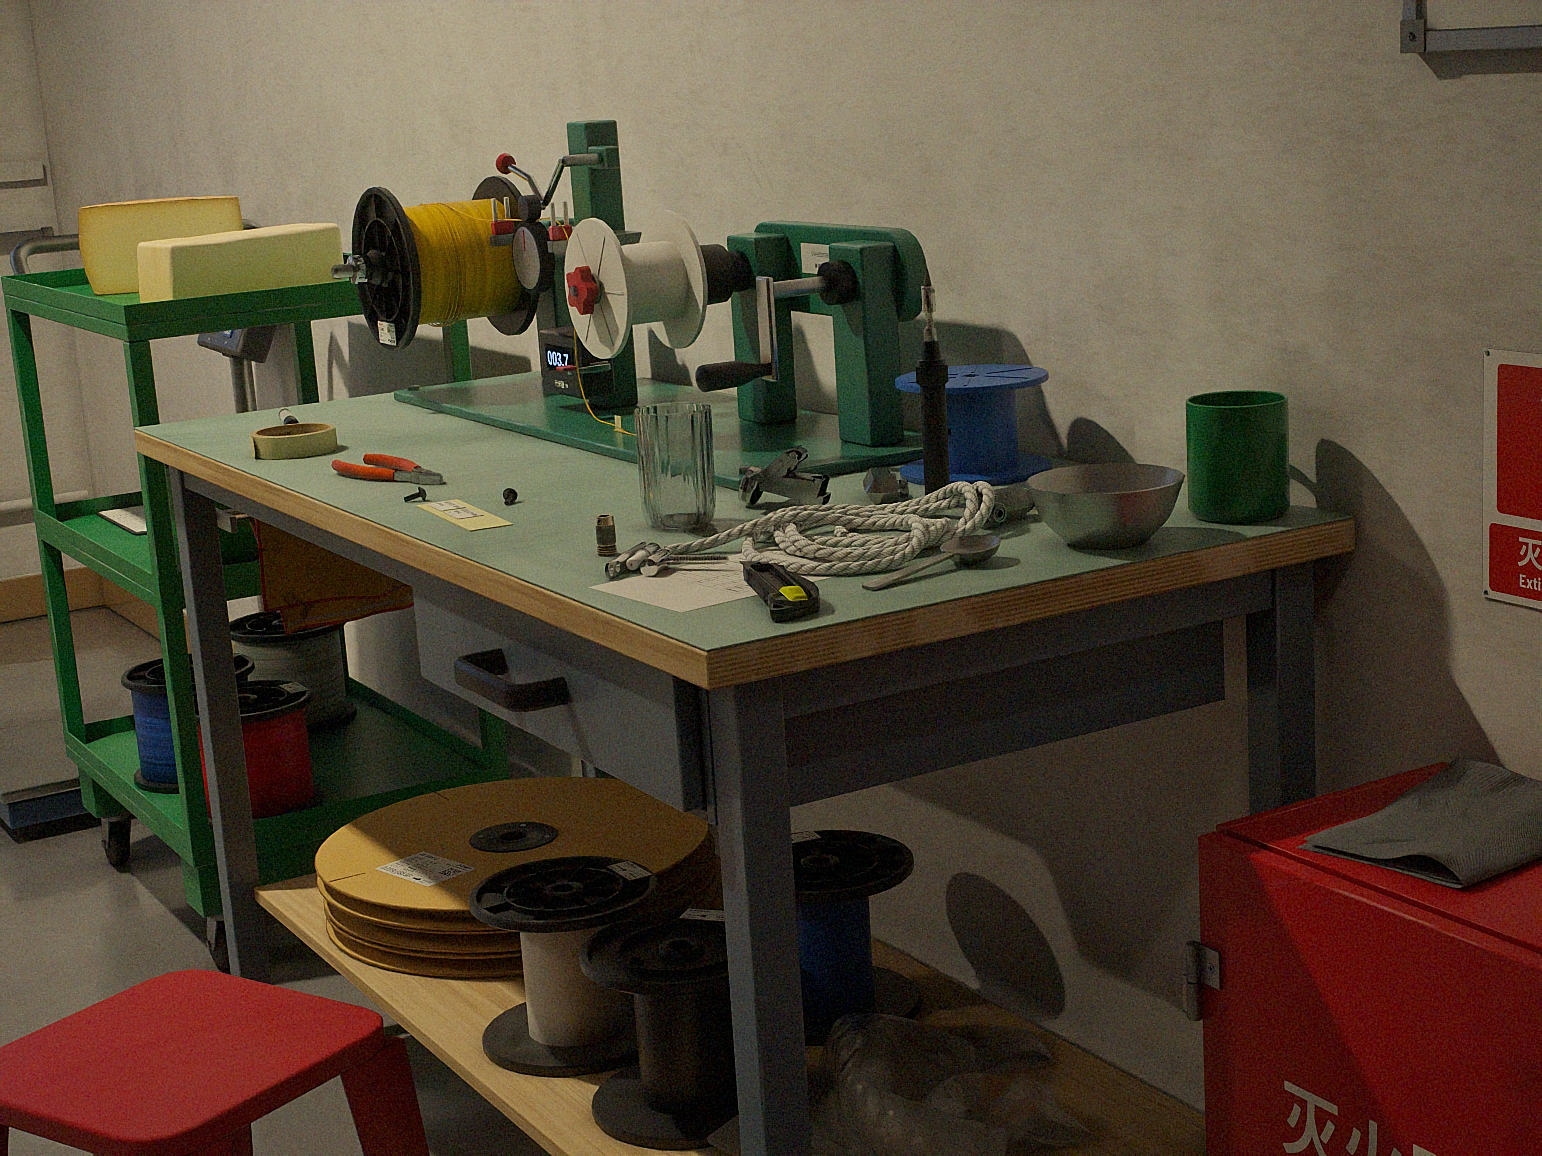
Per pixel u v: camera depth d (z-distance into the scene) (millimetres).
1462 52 1733
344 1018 1903
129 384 3013
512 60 3137
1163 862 2206
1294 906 1651
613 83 2899
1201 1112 2221
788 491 2071
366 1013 1910
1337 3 1832
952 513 2012
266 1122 2789
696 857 2732
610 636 1747
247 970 2926
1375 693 1923
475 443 2532
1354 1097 1631
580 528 2051
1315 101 1870
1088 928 2329
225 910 2926
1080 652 1862
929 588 1751
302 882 2916
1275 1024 1691
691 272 2356
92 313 3111
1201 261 2018
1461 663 1836
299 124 3884
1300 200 1903
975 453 2143
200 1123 1734
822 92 2491
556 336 2614
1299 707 1933
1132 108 2063
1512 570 1772
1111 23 2068
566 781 2974
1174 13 1995
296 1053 1842
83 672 4951
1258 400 1941
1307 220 1900
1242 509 1890
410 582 2189
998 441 2145
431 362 3564
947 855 2532
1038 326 2233
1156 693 1909
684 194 2790
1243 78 1936
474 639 2013
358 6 3575
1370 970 1595
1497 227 1732
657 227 2402
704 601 1755
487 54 3203
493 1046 2372
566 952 2338
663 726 1723
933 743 1804
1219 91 1963
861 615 1684
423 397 2812
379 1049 1886
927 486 2039
